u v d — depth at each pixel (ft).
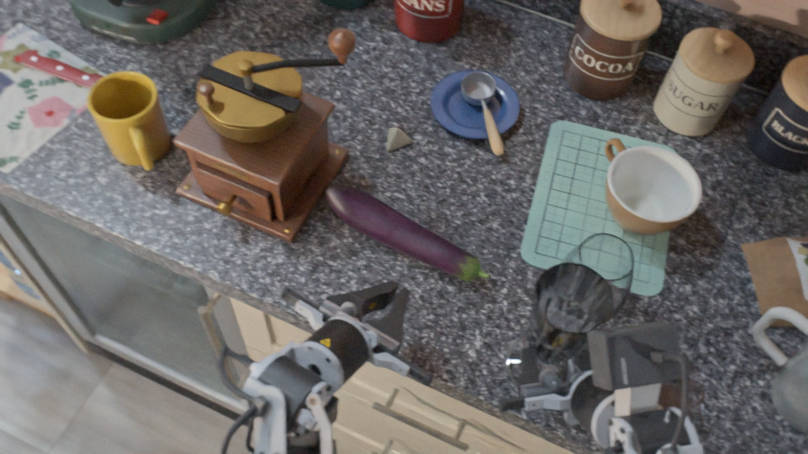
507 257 3.143
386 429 3.945
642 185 3.282
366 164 3.355
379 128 3.464
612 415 2.196
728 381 2.906
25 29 3.670
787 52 3.472
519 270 3.114
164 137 3.261
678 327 3.015
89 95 3.078
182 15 3.590
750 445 2.780
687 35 3.329
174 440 5.628
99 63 3.584
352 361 2.370
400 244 3.034
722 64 3.229
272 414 2.139
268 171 2.875
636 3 3.351
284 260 3.084
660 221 2.971
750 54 3.283
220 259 3.072
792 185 3.410
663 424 2.036
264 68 2.746
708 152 3.485
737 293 3.108
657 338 2.071
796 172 3.450
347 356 2.354
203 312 3.487
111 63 3.588
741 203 3.345
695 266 3.165
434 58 3.707
